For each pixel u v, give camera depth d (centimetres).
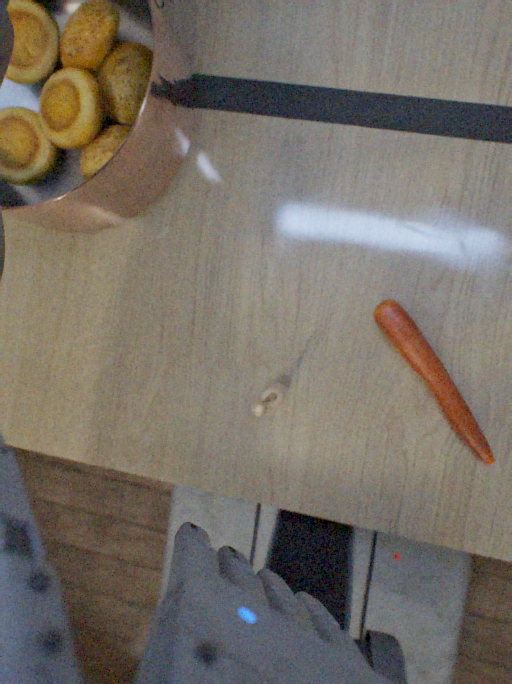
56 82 48.9
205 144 52.0
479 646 120.8
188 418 52.9
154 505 133.4
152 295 53.3
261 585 19.3
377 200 49.4
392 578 86.7
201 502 92.0
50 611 10.0
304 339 50.8
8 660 8.5
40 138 51.4
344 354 50.2
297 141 50.5
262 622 13.7
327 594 63.2
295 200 50.6
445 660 85.6
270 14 50.7
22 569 10.4
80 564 137.2
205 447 52.7
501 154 47.4
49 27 51.1
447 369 48.6
